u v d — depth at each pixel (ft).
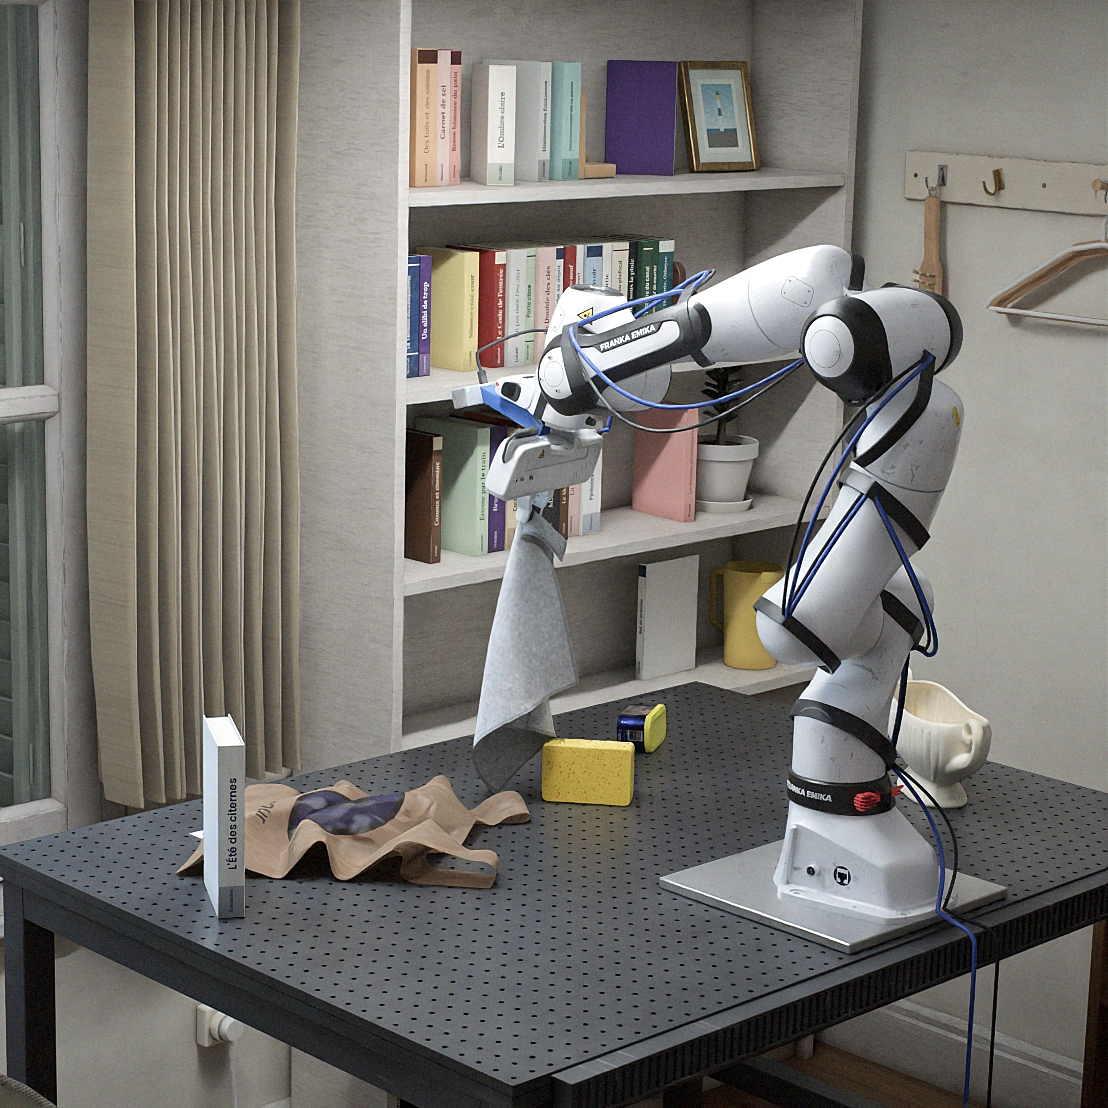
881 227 14.364
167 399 11.446
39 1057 10.617
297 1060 13.269
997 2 13.627
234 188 11.584
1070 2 13.306
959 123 13.899
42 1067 10.636
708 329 9.924
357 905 9.964
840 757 9.922
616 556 13.307
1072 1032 14.122
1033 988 14.275
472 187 12.371
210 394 11.611
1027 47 13.528
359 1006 8.958
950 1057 14.697
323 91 12.154
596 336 10.192
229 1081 13.113
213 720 10.000
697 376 14.573
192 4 11.249
